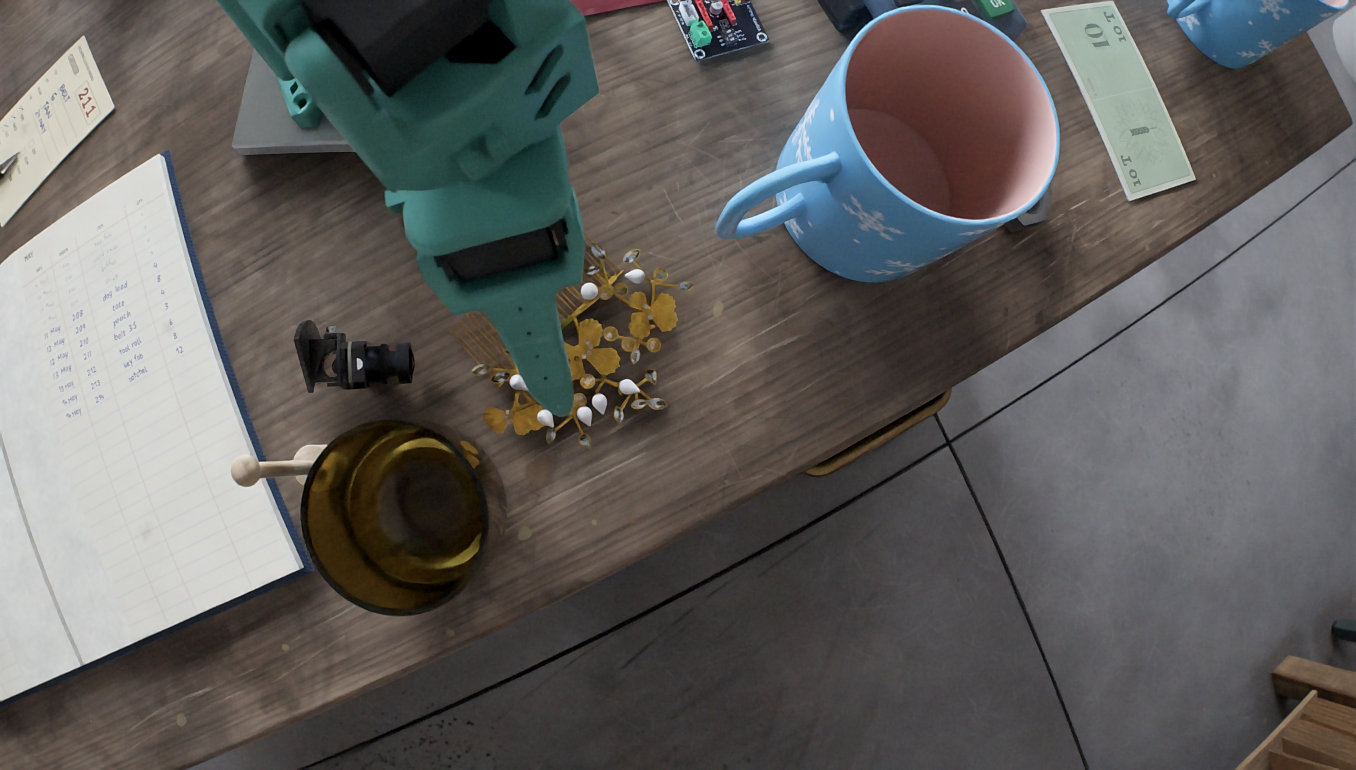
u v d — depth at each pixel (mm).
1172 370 1415
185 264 370
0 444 352
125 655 361
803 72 416
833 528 1332
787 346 405
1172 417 1408
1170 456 1403
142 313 364
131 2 384
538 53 184
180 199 379
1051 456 1377
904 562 1340
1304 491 1438
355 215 390
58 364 355
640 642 1292
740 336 403
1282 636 1412
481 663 1266
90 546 351
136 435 359
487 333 392
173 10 386
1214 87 446
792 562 1323
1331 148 1518
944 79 353
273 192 387
